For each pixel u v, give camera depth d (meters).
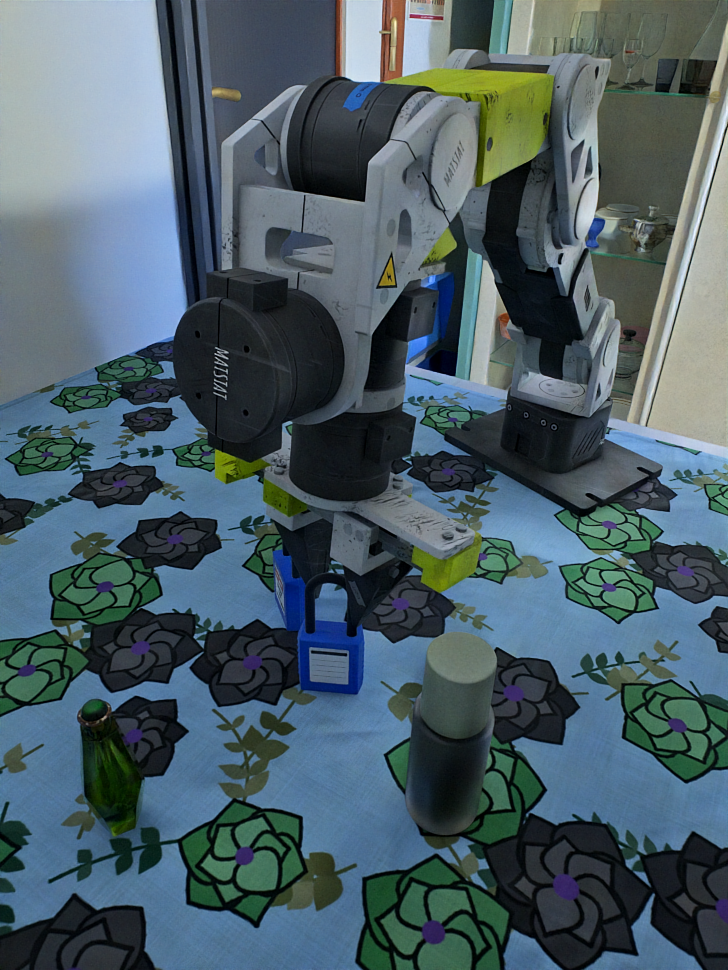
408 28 1.591
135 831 0.374
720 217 1.543
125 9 0.773
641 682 0.470
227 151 0.291
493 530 0.612
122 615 0.512
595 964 0.326
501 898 0.350
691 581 0.560
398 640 0.497
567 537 0.606
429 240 0.299
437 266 0.337
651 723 0.442
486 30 1.911
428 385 0.863
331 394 0.304
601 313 0.582
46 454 0.701
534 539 0.602
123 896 0.346
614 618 0.522
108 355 0.897
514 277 0.522
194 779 0.401
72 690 0.453
